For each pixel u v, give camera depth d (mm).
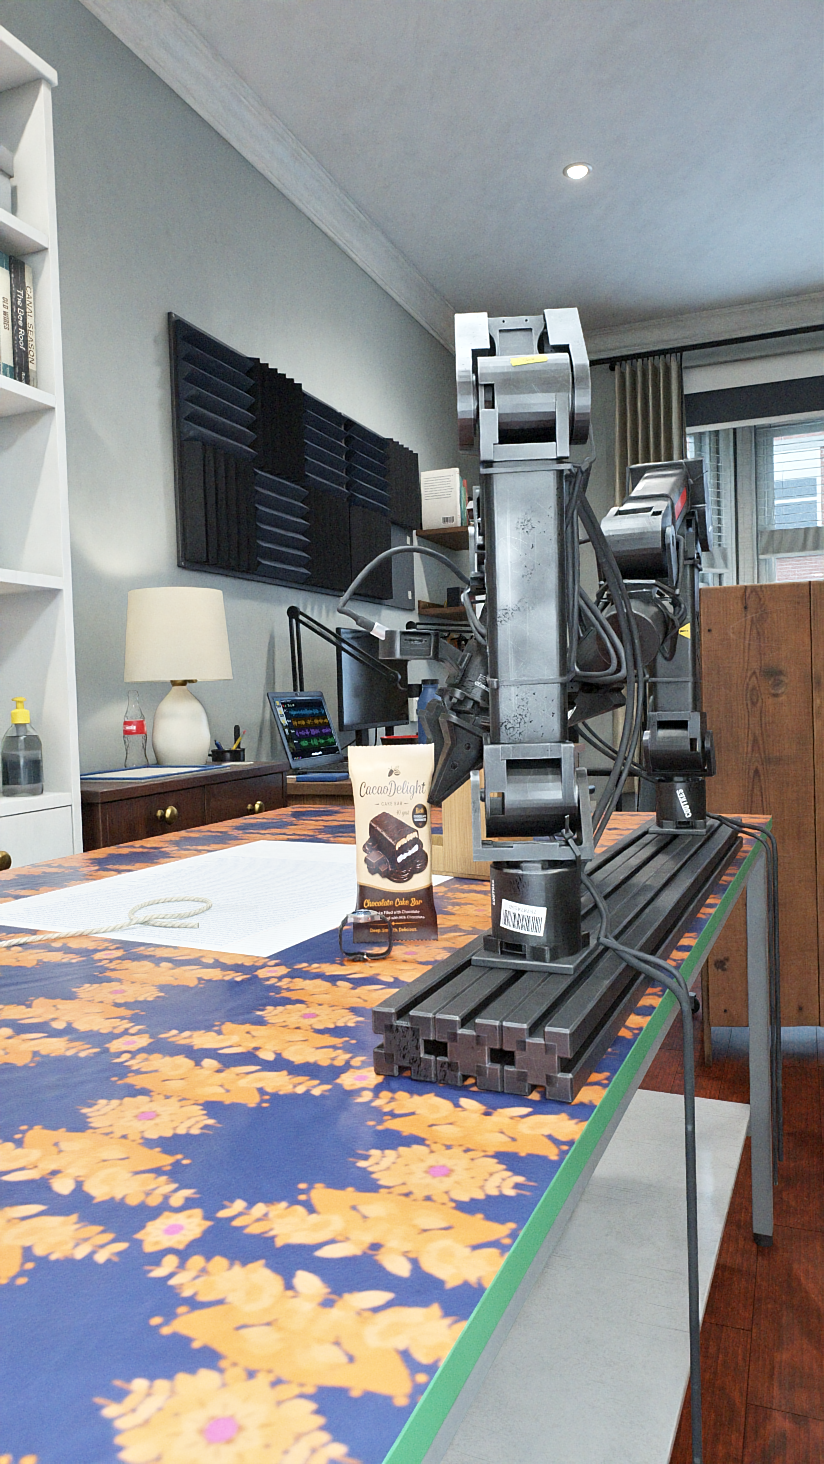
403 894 858
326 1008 690
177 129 2495
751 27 2467
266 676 2864
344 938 888
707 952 974
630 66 2607
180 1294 362
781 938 2352
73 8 2139
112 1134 499
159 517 2396
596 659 1014
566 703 646
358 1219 410
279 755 2928
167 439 2432
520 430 623
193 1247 393
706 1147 1507
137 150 2340
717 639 2339
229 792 2032
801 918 2347
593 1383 1003
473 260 3748
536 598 634
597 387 4607
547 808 648
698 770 1221
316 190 3121
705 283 4029
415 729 3967
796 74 2663
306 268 3145
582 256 3742
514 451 618
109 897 1108
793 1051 2487
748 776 2345
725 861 1136
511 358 621
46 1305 358
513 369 615
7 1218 420
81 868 1312
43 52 2050
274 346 2942
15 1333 343
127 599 2276
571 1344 1063
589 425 621
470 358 629
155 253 2399
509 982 620
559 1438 930
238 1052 609
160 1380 317
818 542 4789
